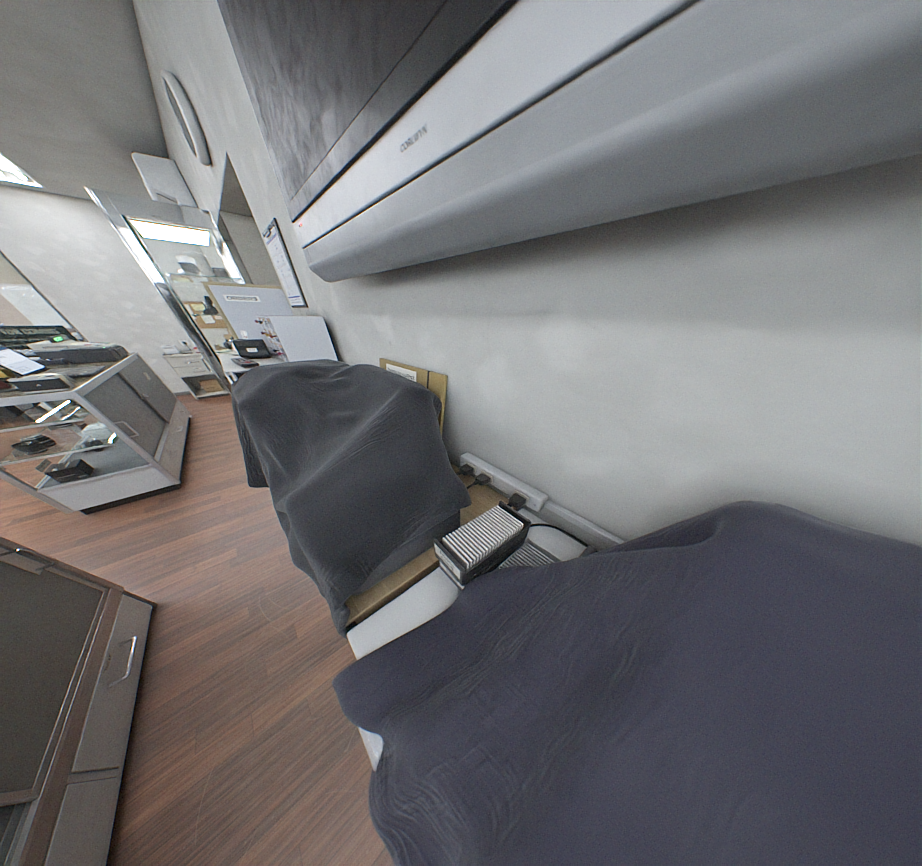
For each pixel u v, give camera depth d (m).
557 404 0.345
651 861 0.115
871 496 0.184
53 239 2.401
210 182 1.199
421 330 0.498
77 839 0.509
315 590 1.071
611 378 0.279
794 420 0.195
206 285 0.876
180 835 0.567
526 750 0.170
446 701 0.212
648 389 0.258
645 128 0.127
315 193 0.374
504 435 0.457
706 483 0.258
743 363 0.201
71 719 0.599
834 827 0.101
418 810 0.188
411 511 0.306
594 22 0.123
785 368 0.187
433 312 0.447
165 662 0.846
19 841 0.460
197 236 1.485
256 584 1.092
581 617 0.200
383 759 0.220
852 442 0.180
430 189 0.234
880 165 0.133
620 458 0.314
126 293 2.810
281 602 1.025
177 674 0.818
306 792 0.620
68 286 2.570
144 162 1.559
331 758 0.668
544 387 0.348
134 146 1.618
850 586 0.129
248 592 1.060
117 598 0.872
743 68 0.102
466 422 0.528
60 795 0.521
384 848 0.557
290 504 0.302
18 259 2.345
